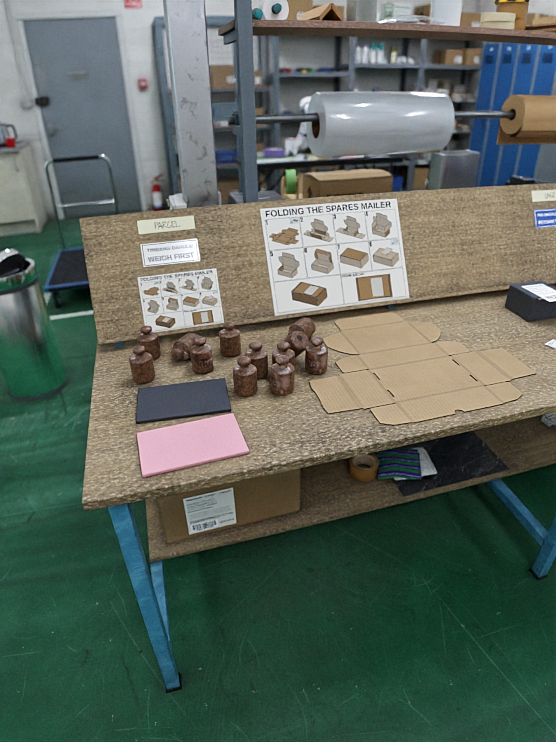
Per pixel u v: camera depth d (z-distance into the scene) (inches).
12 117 197.06
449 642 53.22
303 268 53.29
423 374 43.86
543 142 73.01
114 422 38.69
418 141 61.80
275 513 60.67
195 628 55.37
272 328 52.50
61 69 193.37
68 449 83.02
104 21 188.92
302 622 55.86
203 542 57.83
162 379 44.09
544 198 60.33
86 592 59.40
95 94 201.52
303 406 40.18
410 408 39.47
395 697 48.38
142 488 32.41
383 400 40.50
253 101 51.36
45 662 51.72
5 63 186.66
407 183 242.43
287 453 35.25
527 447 71.27
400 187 243.50
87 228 47.96
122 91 203.77
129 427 38.12
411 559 63.01
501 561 62.21
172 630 55.16
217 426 37.58
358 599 58.26
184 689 49.46
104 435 37.29
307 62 217.43
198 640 54.12
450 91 238.93
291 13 192.27
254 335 51.17
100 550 64.93
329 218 53.75
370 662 51.63
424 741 44.72
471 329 51.61
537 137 72.31
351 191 81.19
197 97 49.91
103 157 147.16
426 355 46.78
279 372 40.49
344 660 51.90
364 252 54.87
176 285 50.21
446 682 49.46
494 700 47.64
